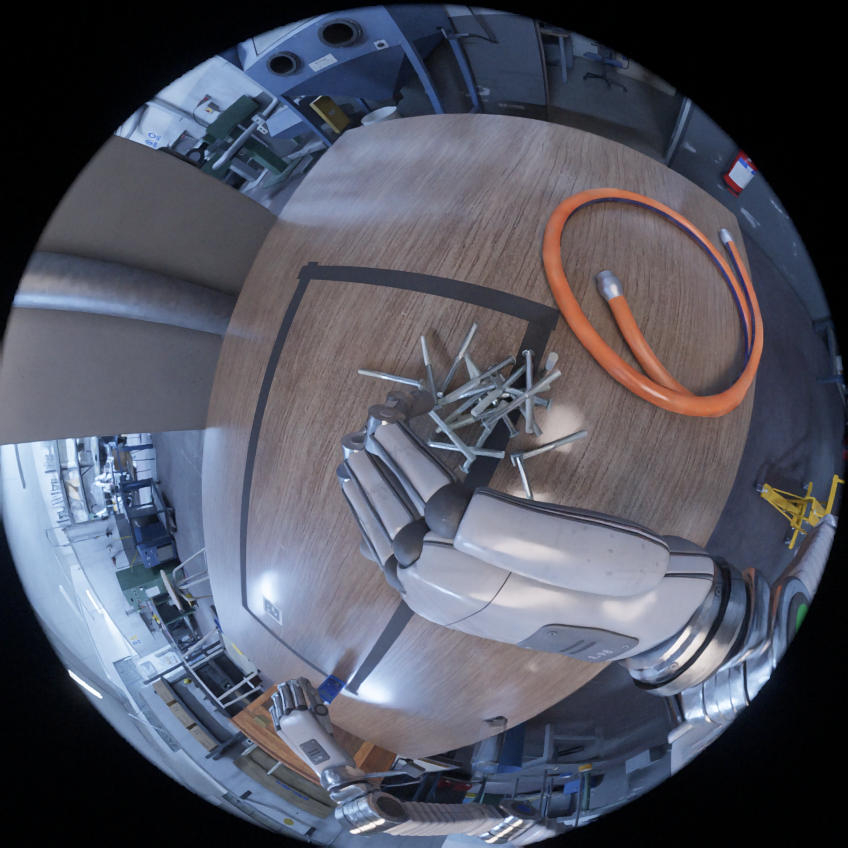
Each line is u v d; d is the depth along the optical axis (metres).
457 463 0.233
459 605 0.070
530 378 0.187
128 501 4.478
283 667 0.392
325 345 0.274
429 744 0.274
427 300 0.234
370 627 0.280
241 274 0.469
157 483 2.455
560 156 0.161
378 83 0.410
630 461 0.179
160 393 0.396
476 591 0.065
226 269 0.422
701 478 0.147
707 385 0.141
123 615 1.474
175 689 0.886
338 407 0.271
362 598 0.279
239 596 0.402
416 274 0.235
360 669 0.298
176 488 2.197
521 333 0.208
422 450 0.086
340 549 0.283
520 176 0.186
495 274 0.210
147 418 0.376
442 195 0.219
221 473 0.368
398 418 0.103
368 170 0.249
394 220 0.240
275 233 0.311
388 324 0.248
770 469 0.415
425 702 0.264
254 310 0.322
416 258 0.234
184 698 0.864
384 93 0.518
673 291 0.146
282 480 0.308
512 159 0.184
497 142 0.185
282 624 0.353
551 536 0.058
